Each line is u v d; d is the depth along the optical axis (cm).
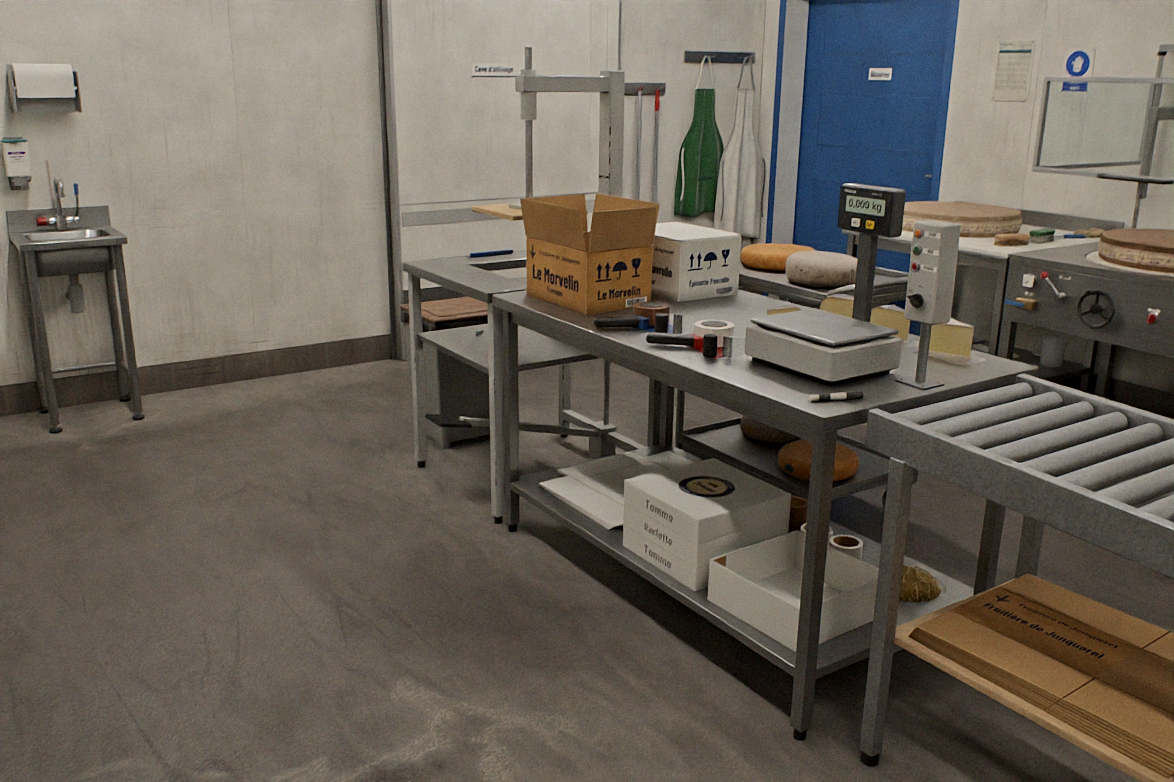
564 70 610.1
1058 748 260.4
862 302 273.7
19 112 472.5
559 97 612.9
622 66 643.3
